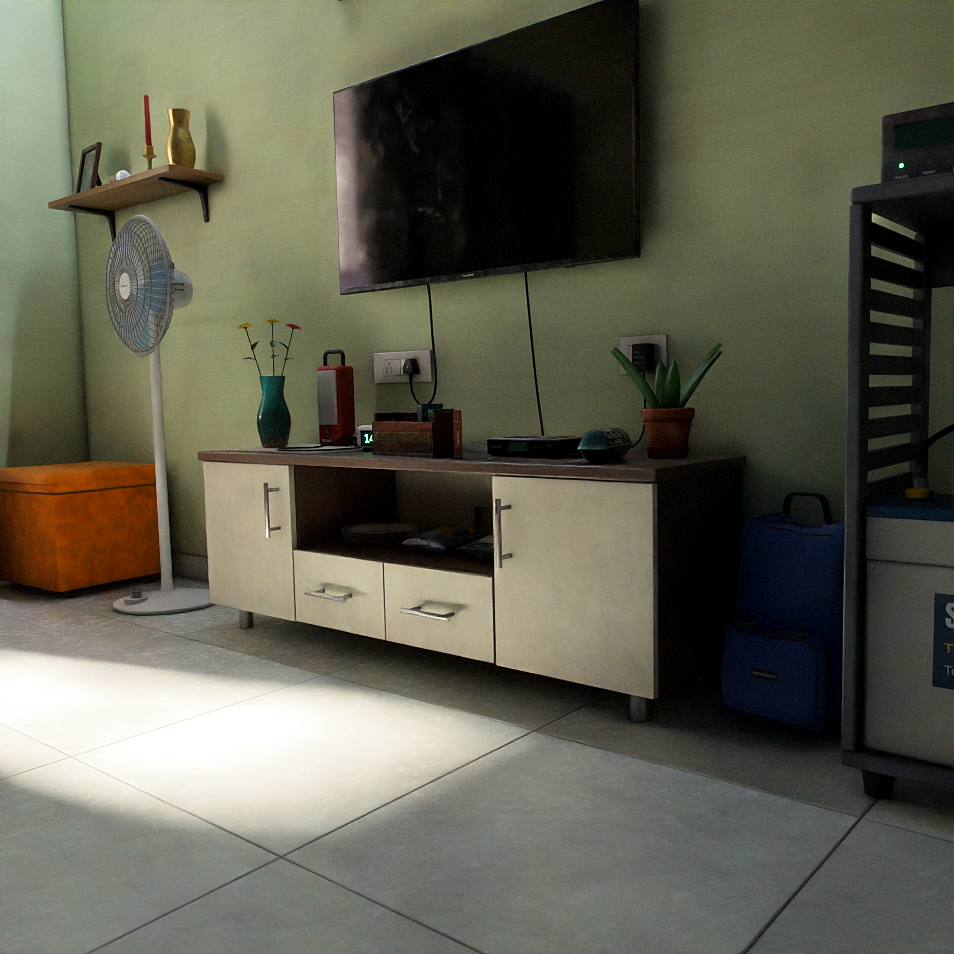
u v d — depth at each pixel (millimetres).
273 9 2787
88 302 3638
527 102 2144
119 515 3154
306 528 2350
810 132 1806
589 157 2051
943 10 1640
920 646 1356
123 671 2186
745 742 1660
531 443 1982
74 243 3658
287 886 1204
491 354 2364
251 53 2870
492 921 1113
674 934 1078
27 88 3492
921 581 1348
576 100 2060
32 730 1803
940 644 1338
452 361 2450
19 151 3479
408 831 1349
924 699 1359
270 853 1293
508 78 2173
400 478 2579
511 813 1399
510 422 2343
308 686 2040
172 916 1139
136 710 1907
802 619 1687
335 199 2685
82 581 3054
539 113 2126
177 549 3380
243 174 2947
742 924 1095
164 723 1826
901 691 1379
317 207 2737
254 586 2437
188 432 3270
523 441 1995
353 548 2301
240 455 2411
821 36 1778
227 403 3107
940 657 1340
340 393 2549
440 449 2067
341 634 2483
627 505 1687
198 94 3063
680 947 1053
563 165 2096
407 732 1747
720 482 1864
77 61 3536
